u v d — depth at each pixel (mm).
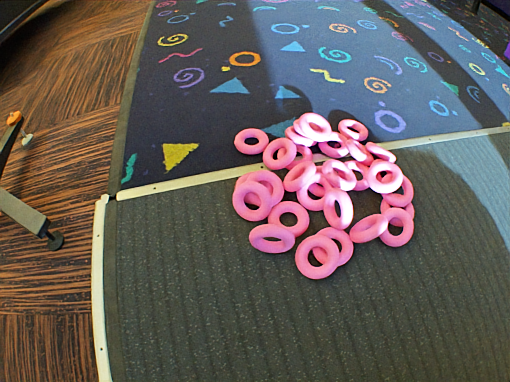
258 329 426
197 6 1284
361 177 601
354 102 757
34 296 432
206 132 686
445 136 685
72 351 380
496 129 723
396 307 436
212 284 471
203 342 412
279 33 1026
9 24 911
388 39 1051
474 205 552
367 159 581
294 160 627
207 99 764
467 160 636
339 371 379
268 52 924
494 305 408
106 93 818
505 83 954
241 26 1075
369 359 387
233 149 651
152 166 627
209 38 1009
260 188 510
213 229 533
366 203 562
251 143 662
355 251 503
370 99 769
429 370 359
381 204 548
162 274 480
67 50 1115
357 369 378
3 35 883
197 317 437
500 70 1040
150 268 486
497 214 535
